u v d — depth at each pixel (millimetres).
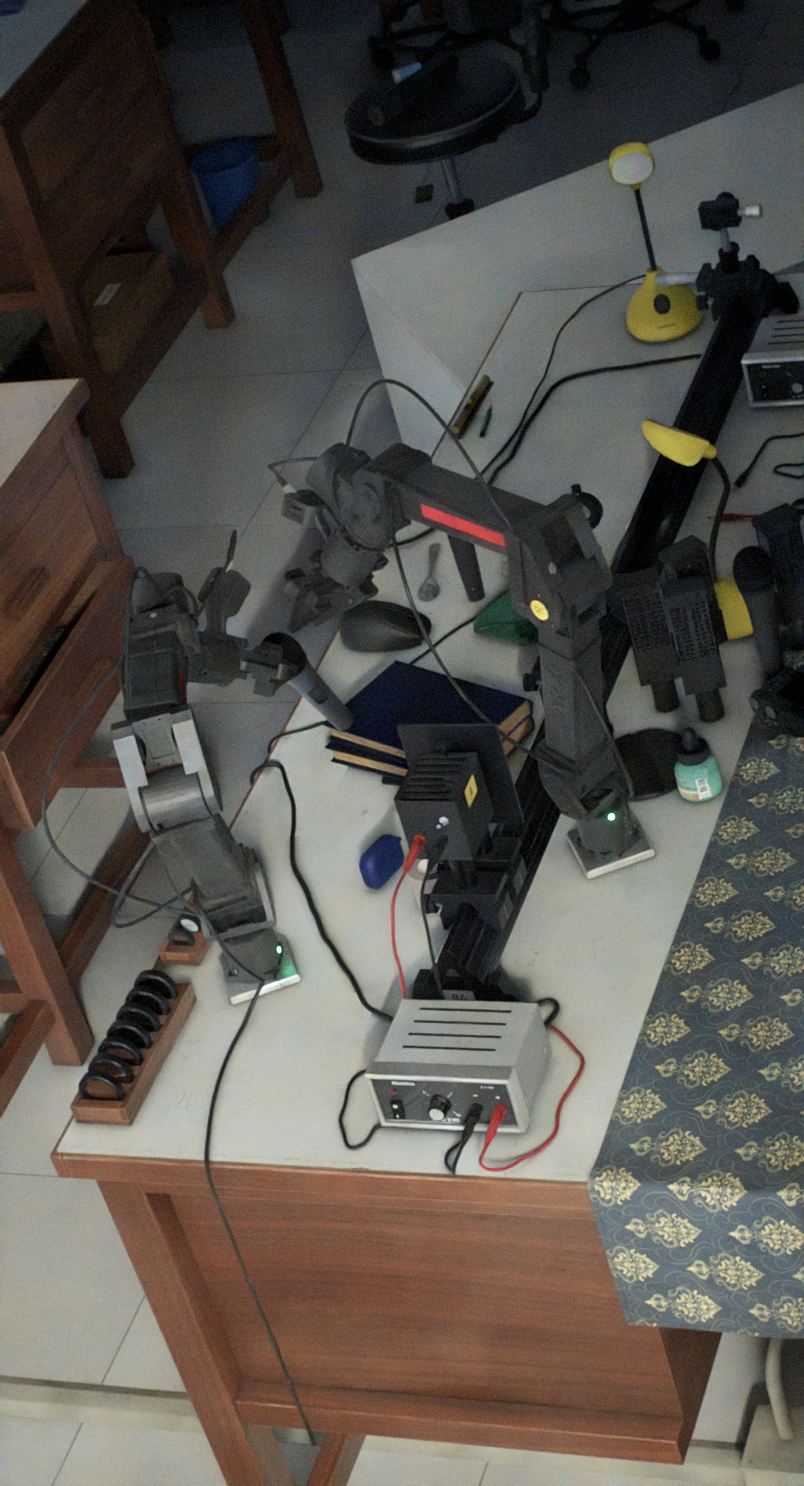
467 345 4810
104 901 4727
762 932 3122
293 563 5713
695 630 3371
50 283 5897
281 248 6878
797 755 3354
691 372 4125
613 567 3604
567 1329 3140
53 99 5882
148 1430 3976
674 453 3418
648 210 5041
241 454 6120
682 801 3340
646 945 3153
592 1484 3712
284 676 3265
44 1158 4481
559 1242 3052
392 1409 3288
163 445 6238
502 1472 3764
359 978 3230
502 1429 3232
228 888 3177
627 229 5003
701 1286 2917
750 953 3099
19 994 4587
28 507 4491
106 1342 4131
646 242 4216
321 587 3267
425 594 3819
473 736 3091
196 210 6465
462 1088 2949
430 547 3914
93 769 5046
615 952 3157
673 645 3431
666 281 4116
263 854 3460
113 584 4631
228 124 7557
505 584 3802
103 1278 4236
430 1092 2968
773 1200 2809
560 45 7430
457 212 5960
